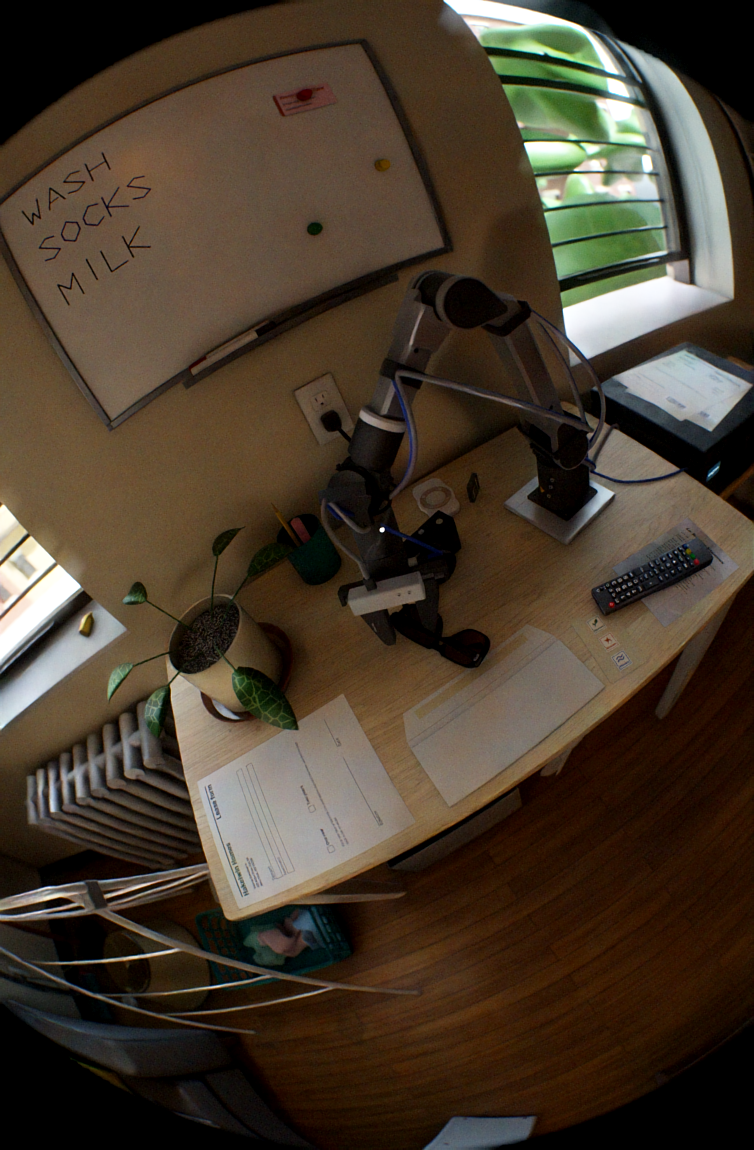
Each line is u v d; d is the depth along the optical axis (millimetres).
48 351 438
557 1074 473
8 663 842
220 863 501
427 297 415
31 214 279
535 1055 555
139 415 574
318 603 749
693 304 962
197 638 619
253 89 300
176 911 1089
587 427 434
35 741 821
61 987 715
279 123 364
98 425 548
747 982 415
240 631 584
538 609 610
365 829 489
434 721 557
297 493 792
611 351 892
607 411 826
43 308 390
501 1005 709
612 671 515
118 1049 329
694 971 559
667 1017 484
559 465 602
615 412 804
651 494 665
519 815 1060
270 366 627
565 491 658
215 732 646
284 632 708
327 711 614
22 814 945
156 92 233
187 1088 338
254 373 623
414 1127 394
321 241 524
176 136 315
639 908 769
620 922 764
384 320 656
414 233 566
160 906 1109
